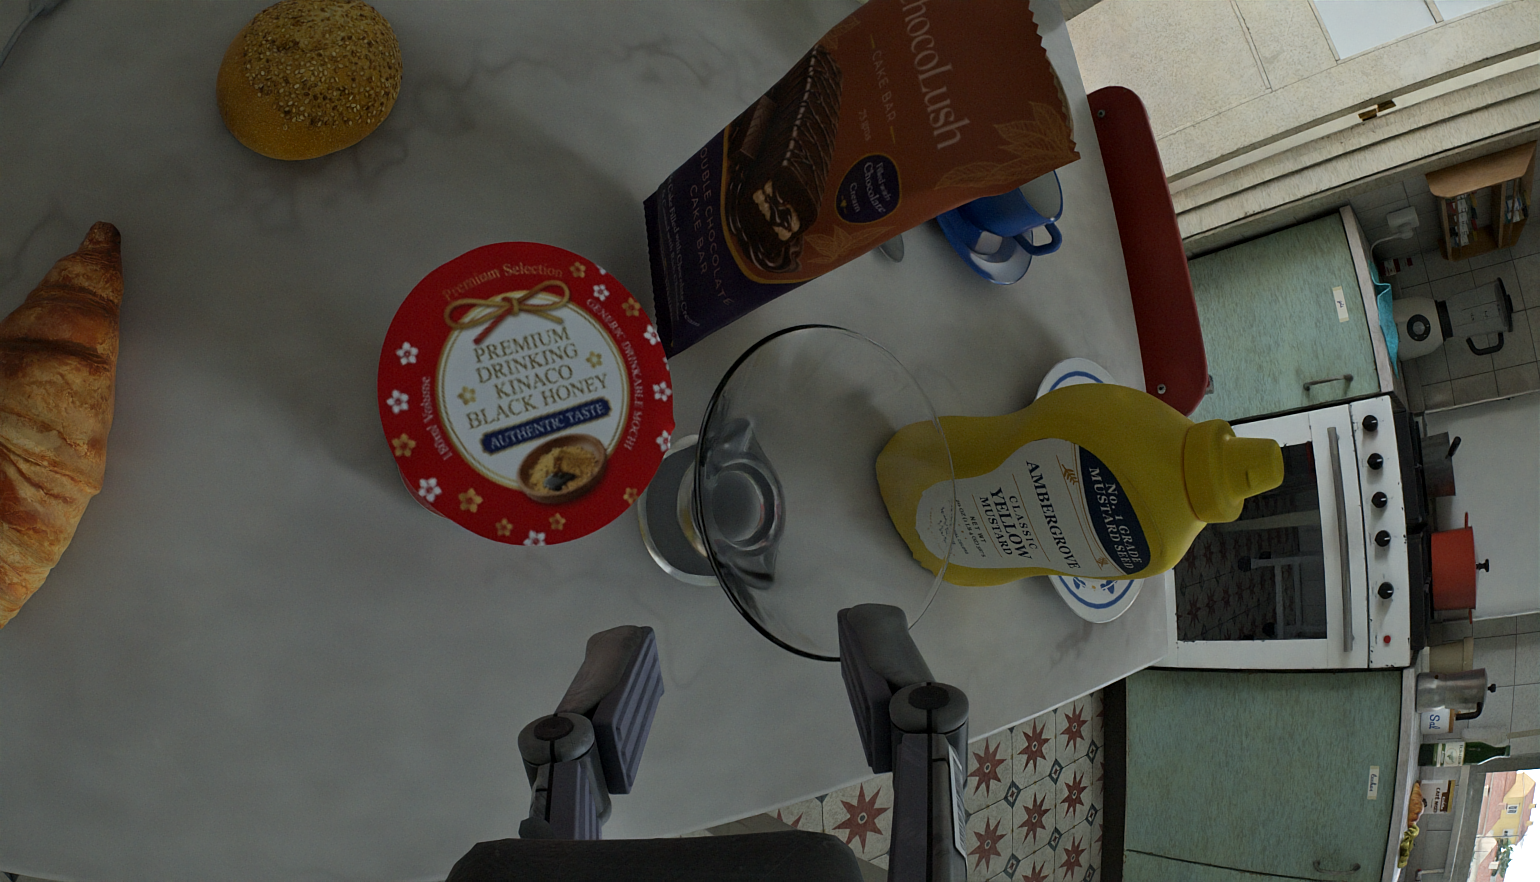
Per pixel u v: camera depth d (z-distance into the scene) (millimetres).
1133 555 263
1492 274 1273
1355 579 1190
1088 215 560
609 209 286
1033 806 1553
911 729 91
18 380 113
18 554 117
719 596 289
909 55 157
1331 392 1295
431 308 135
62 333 129
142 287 169
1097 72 1659
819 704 310
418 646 214
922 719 90
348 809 187
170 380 174
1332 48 1108
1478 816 1166
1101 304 542
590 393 155
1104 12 1625
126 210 165
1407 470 1127
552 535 144
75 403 130
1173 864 1478
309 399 204
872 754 101
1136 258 617
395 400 128
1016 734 1545
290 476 197
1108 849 1708
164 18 171
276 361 198
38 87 135
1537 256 1138
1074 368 463
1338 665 1196
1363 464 1200
